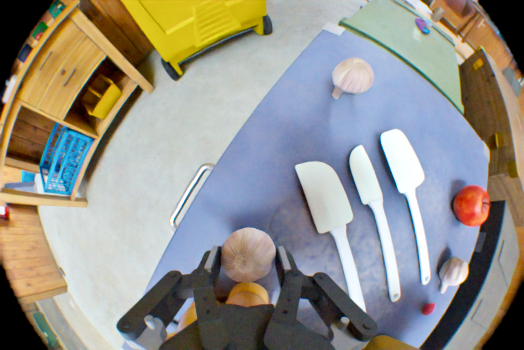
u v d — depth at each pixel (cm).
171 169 87.3
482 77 28.8
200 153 87.6
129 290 76.5
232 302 14.1
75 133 62.0
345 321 6.1
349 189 19.6
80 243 83.8
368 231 18.6
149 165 88.9
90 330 68.3
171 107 94.5
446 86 32.0
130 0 32.2
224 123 89.6
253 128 21.7
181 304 8.7
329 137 20.8
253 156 21.0
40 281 47.4
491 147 26.5
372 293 17.0
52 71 28.4
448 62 33.9
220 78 95.5
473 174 18.0
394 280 16.3
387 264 16.8
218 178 20.8
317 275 10.2
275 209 19.8
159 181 86.7
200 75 97.4
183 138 89.9
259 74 94.1
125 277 78.1
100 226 84.9
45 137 58.1
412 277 16.7
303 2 109.8
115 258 80.6
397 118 20.8
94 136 74.8
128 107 98.7
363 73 14.3
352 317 6.2
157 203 84.7
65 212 89.6
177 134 90.7
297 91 22.2
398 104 21.1
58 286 65.2
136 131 94.0
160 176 87.1
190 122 91.4
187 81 97.3
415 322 14.9
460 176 18.3
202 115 91.5
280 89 22.5
